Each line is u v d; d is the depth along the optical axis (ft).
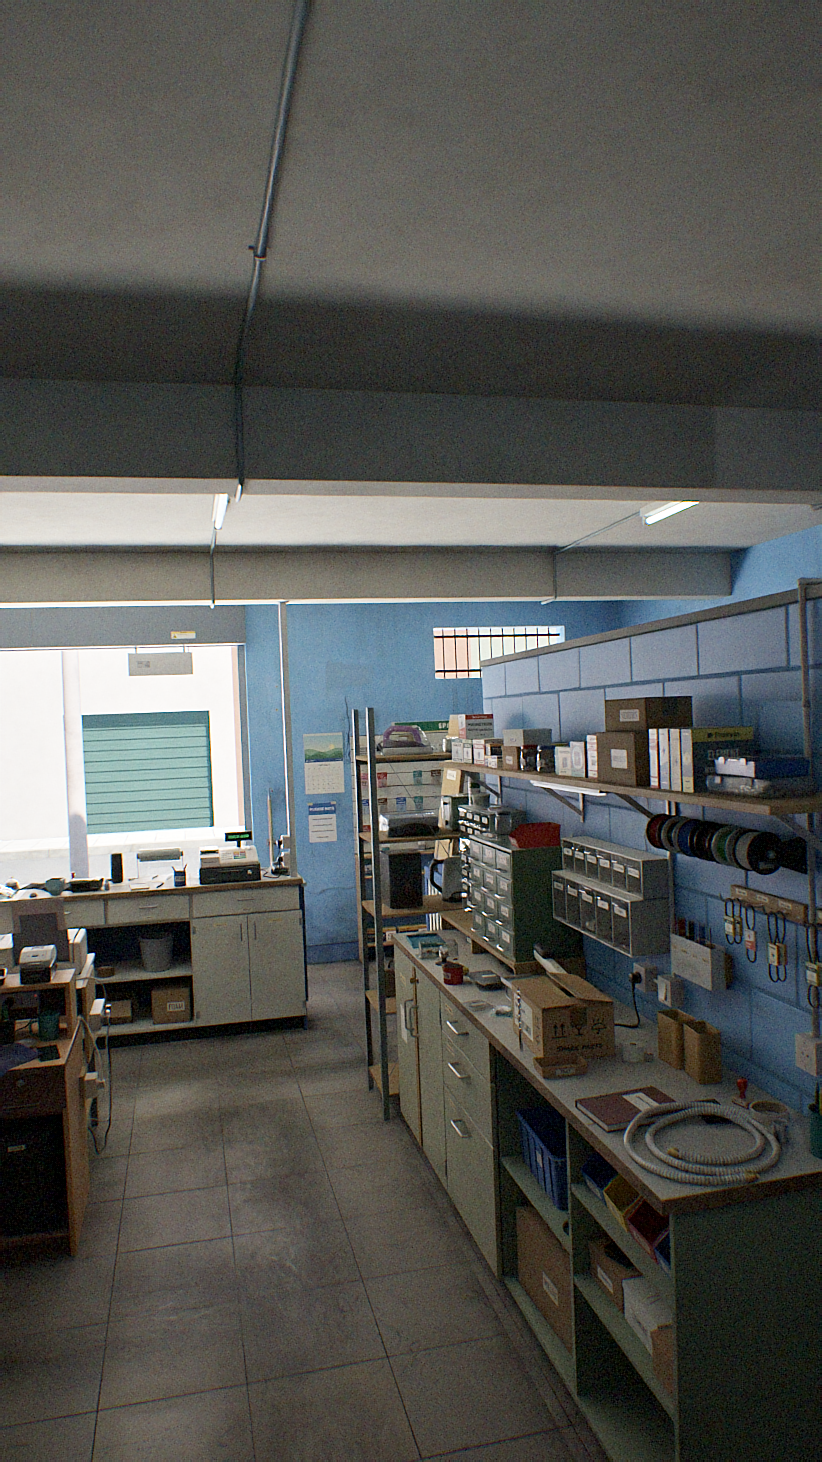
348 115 5.143
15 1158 10.823
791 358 9.057
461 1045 10.641
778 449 10.599
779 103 5.157
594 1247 7.741
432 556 18.998
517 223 6.373
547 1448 7.680
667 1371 6.411
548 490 10.218
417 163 5.627
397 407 9.589
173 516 14.843
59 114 5.014
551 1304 8.761
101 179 5.643
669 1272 6.397
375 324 7.937
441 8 4.370
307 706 23.861
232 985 18.345
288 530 16.299
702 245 6.764
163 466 9.064
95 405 8.917
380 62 4.727
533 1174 9.199
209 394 9.159
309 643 23.865
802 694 6.947
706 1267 6.168
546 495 10.449
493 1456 7.620
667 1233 6.606
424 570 18.961
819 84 5.001
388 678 24.336
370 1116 14.482
